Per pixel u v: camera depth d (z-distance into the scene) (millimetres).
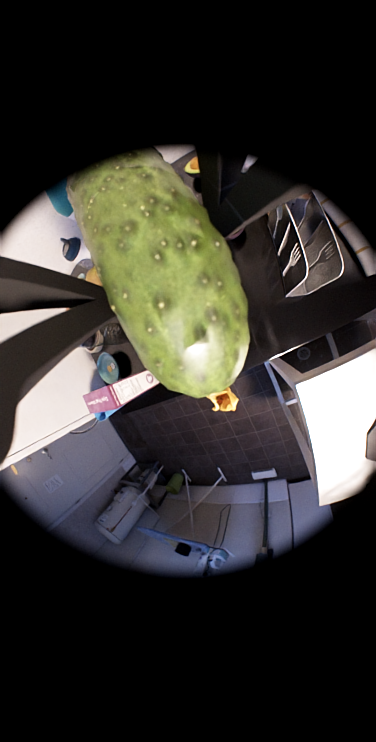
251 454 1221
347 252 139
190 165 166
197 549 605
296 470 1048
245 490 1235
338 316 177
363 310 152
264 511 826
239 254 225
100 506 1269
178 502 1449
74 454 1413
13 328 279
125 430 1940
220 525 949
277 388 846
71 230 291
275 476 1111
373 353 154
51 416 298
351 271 146
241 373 1122
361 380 172
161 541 855
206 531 933
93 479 1422
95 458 1596
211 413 1309
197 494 1469
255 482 1261
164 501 1538
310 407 225
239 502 1122
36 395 286
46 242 274
